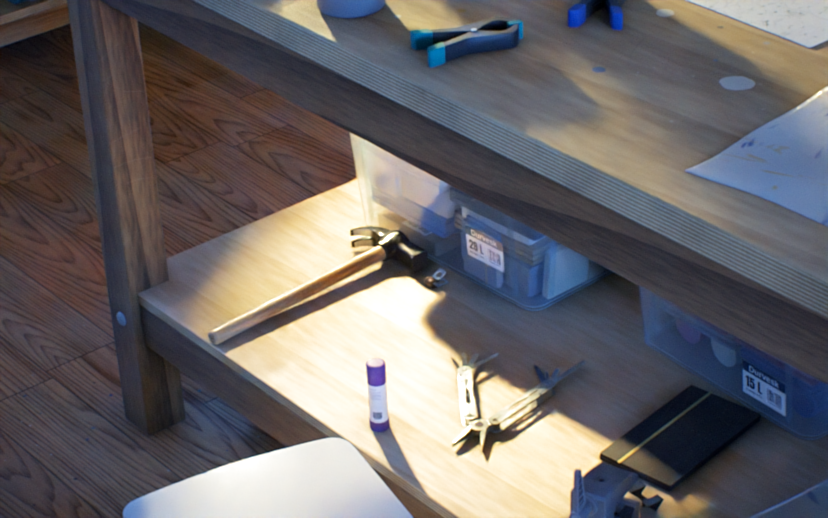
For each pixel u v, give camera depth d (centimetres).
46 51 430.1
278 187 373.5
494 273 289.2
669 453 254.3
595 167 192.5
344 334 283.3
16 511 293.0
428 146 223.7
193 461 301.5
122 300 297.3
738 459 254.2
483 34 215.0
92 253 355.8
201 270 300.2
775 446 256.2
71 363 325.9
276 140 389.7
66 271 350.9
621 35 217.7
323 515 236.4
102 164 286.5
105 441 306.9
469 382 269.1
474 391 269.8
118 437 307.7
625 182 189.7
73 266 352.3
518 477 253.1
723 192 187.2
